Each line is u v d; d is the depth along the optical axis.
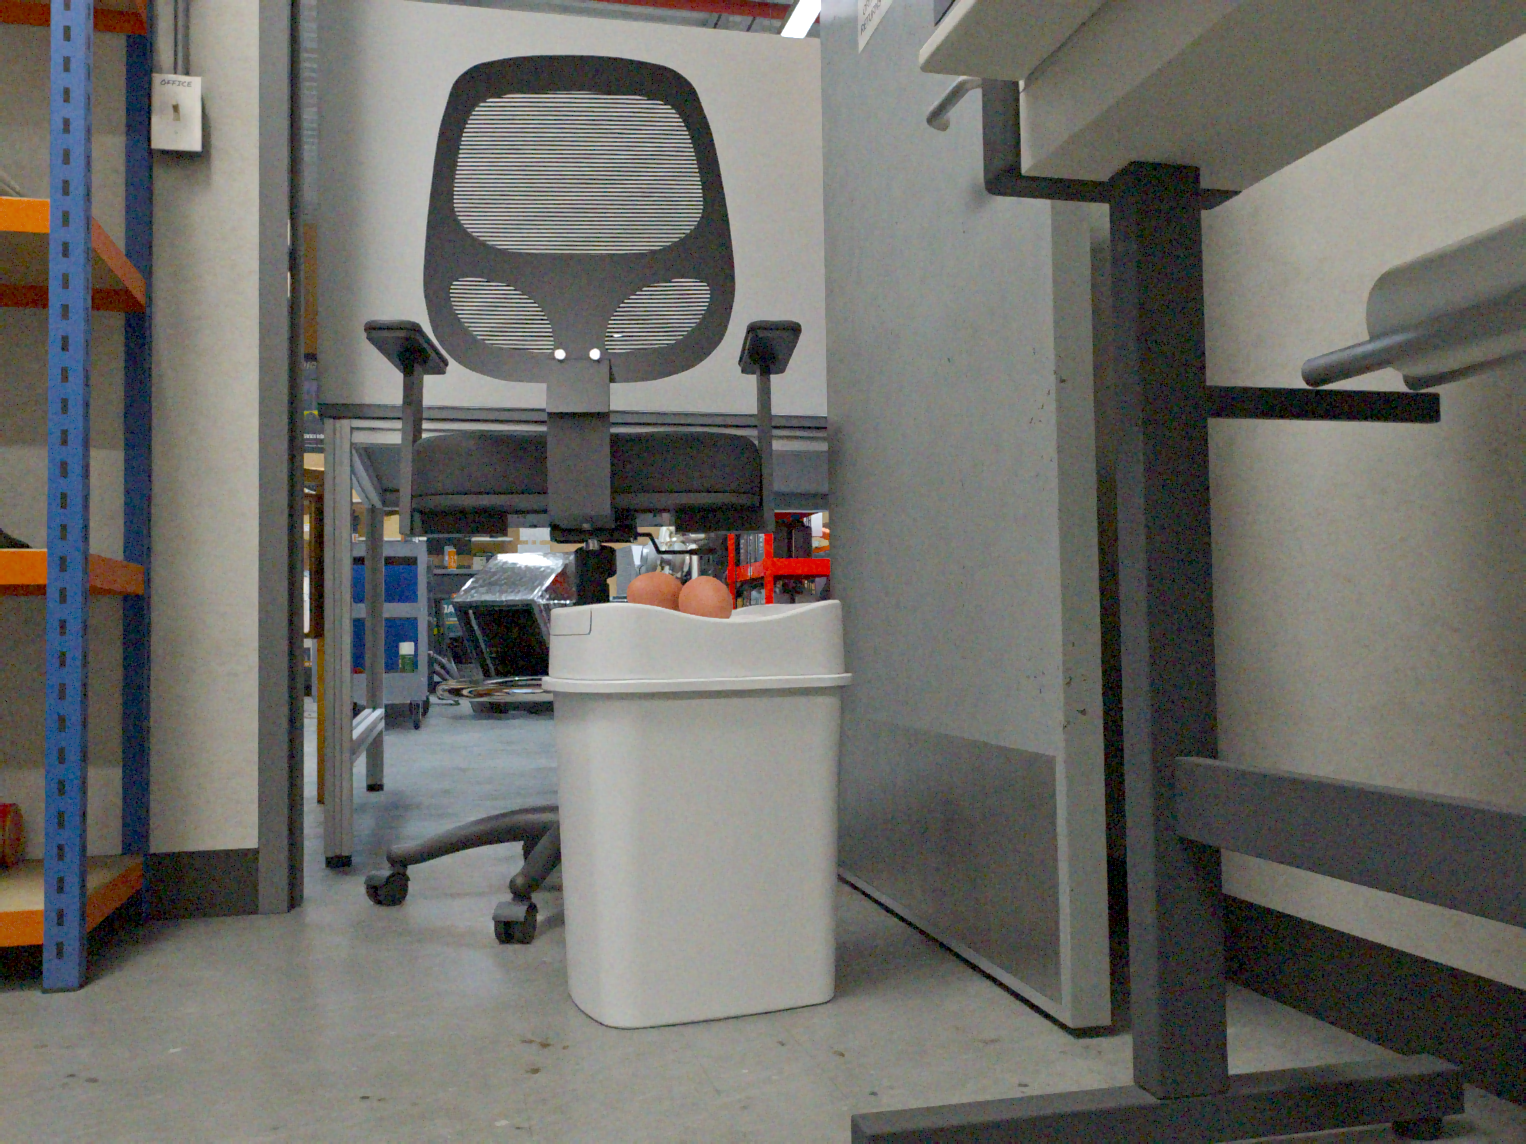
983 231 1.536
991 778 1.519
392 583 6.985
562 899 2.073
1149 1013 1.006
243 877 1.994
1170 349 1.025
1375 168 1.289
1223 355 1.538
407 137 2.474
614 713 1.382
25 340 1.958
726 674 1.408
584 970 1.431
